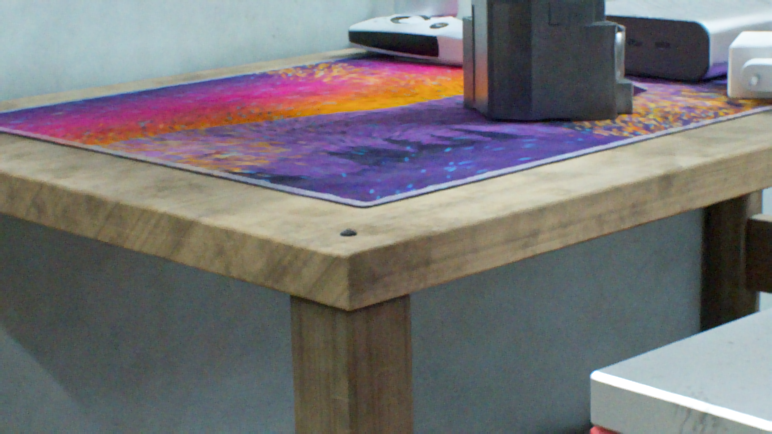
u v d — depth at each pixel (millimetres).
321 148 716
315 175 661
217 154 709
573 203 620
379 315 563
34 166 701
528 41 750
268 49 1004
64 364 936
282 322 1046
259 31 998
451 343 1158
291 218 596
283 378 1054
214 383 1015
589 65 756
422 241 567
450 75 911
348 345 558
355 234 568
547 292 1223
